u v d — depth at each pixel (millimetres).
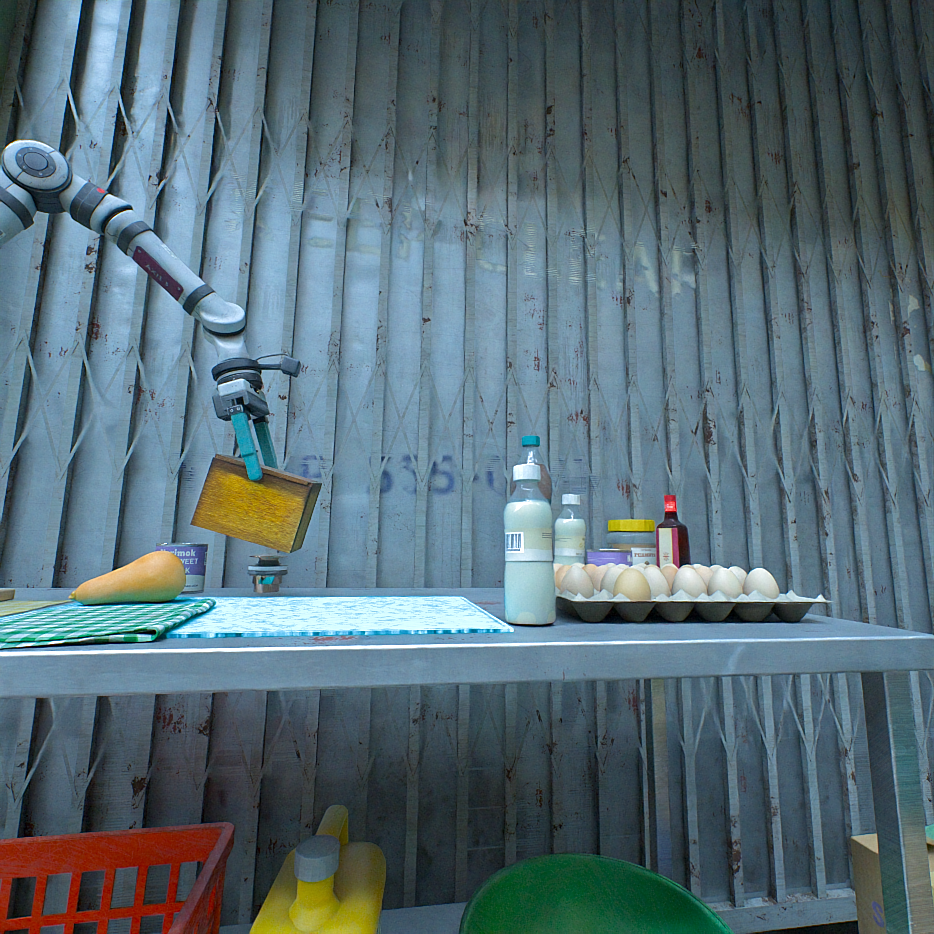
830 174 1489
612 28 1434
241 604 661
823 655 496
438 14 1346
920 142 1599
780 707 1244
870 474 1387
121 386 1104
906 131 1570
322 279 1214
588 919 801
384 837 1058
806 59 1537
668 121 1450
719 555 1251
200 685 404
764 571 659
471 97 1328
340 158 1267
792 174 1467
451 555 1167
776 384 1355
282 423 1125
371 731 1084
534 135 1370
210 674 406
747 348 1381
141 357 1113
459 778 1077
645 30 1452
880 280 1492
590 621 576
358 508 1148
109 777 994
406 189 1256
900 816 507
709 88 1492
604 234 1360
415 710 1082
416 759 1068
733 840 1153
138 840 743
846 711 1246
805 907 1154
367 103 1302
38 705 981
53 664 389
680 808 1168
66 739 992
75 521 1051
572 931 791
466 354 1220
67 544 1042
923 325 1493
